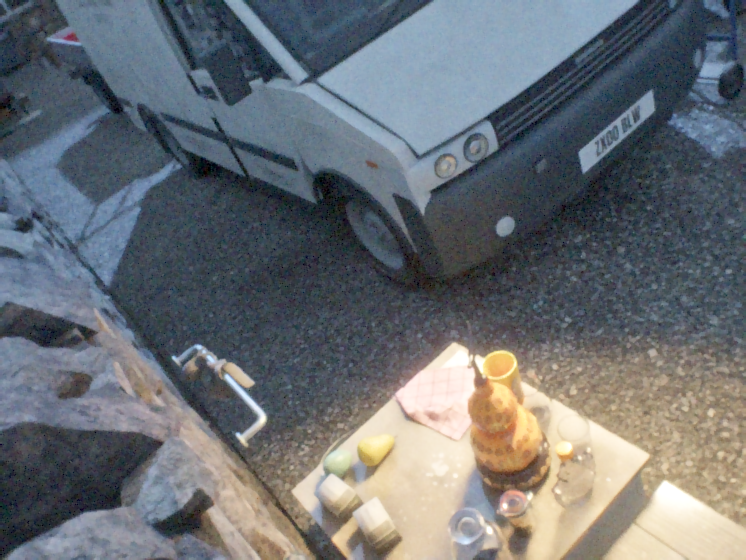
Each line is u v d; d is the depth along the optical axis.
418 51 2.704
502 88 2.538
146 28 3.882
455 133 2.464
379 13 2.931
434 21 2.808
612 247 3.048
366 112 2.564
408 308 3.273
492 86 2.545
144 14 3.763
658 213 3.107
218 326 3.793
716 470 2.082
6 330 0.840
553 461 1.370
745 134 3.307
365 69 2.699
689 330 2.525
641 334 2.604
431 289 3.320
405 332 3.143
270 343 3.488
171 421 0.650
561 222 3.331
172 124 4.943
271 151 3.522
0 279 0.913
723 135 3.365
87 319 0.905
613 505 1.320
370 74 2.674
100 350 0.796
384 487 1.481
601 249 3.066
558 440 1.403
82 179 6.932
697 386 2.332
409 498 1.434
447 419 1.549
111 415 0.610
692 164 3.285
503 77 2.564
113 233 5.472
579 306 2.837
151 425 0.621
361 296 3.487
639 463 1.295
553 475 1.346
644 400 2.370
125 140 7.437
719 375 2.329
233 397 1.759
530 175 2.648
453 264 2.738
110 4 4.209
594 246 3.090
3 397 0.583
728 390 2.275
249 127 3.562
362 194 3.012
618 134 2.856
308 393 3.078
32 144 9.038
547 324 2.838
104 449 0.579
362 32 2.887
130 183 6.260
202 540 0.546
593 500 1.273
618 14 2.716
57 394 0.727
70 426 0.568
